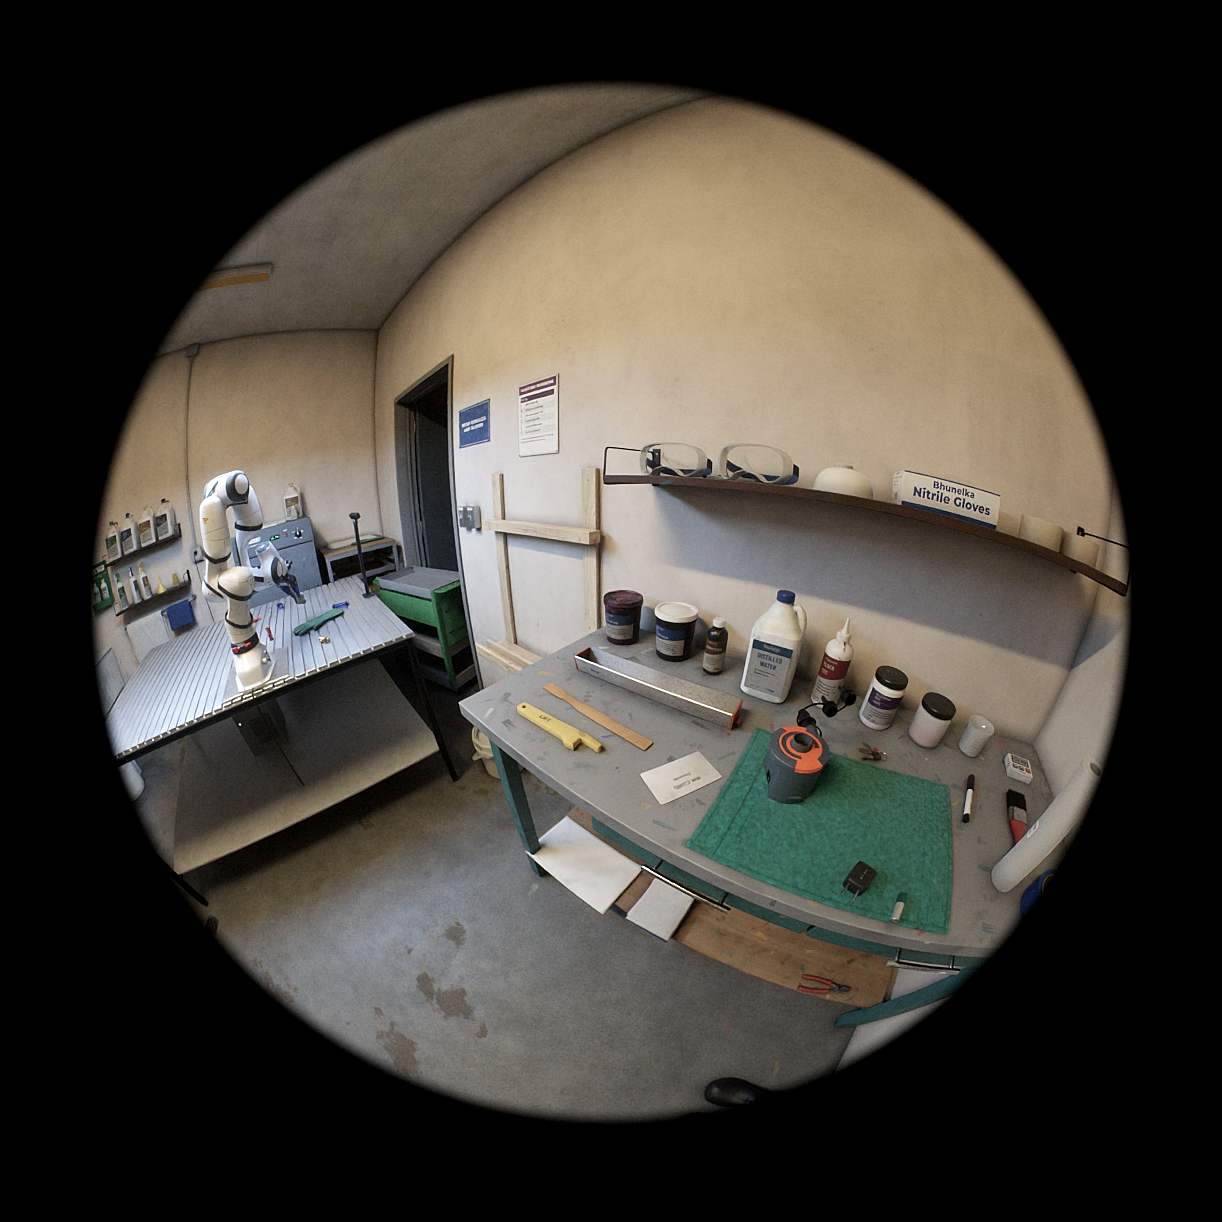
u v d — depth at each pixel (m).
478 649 1.531
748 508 0.799
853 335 0.487
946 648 0.552
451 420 1.497
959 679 0.536
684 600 0.997
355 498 2.421
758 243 0.501
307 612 1.319
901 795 0.410
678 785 0.522
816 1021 0.368
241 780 0.867
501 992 0.574
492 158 0.539
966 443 0.411
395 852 1.023
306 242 0.594
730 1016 0.481
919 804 0.378
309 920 0.573
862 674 0.713
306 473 1.986
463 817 1.273
